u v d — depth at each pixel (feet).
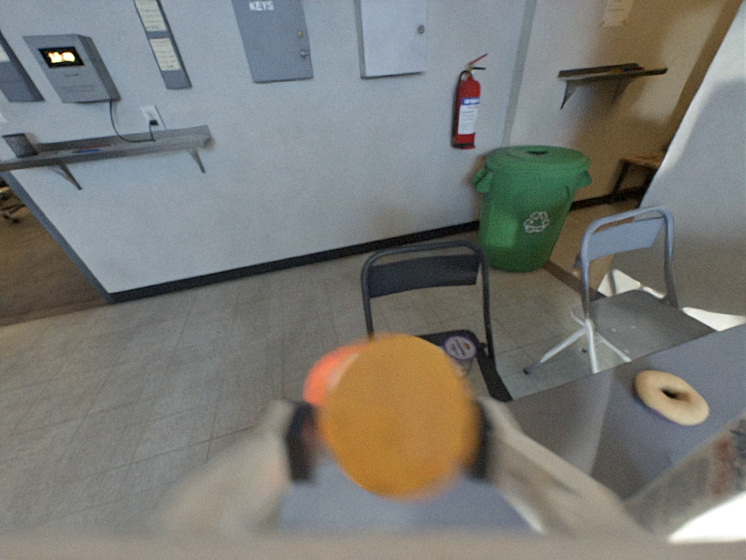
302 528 1.204
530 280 6.278
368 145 6.227
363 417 0.243
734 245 3.500
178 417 4.230
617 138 7.933
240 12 4.374
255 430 3.991
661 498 0.708
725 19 6.866
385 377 0.253
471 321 5.399
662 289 4.351
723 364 1.683
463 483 1.294
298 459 0.275
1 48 4.029
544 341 4.897
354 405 0.246
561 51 6.241
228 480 0.224
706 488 0.568
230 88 5.054
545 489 0.226
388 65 5.097
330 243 7.301
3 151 4.706
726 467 0.545
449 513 1.210
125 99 4.761
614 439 1.397
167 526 0.191
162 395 4.556
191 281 6.832
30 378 5.024
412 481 0.228
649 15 6.329
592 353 3.121
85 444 3.998
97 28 4.249
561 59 6.336
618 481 1.259
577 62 6.469
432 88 5.946
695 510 0.564
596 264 6.587
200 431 4.035
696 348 1.785
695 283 3.948
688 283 4.024
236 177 5.866
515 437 0.258
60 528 3.234
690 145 3.691
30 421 4.346
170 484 3.518
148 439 3.993
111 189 5.397
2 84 4.175
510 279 6.357
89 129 4.845
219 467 0.235
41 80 4.385
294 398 4.351
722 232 3.578
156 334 5.712
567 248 7.222
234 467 0.234
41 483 3.629
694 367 1.680
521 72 6.004
